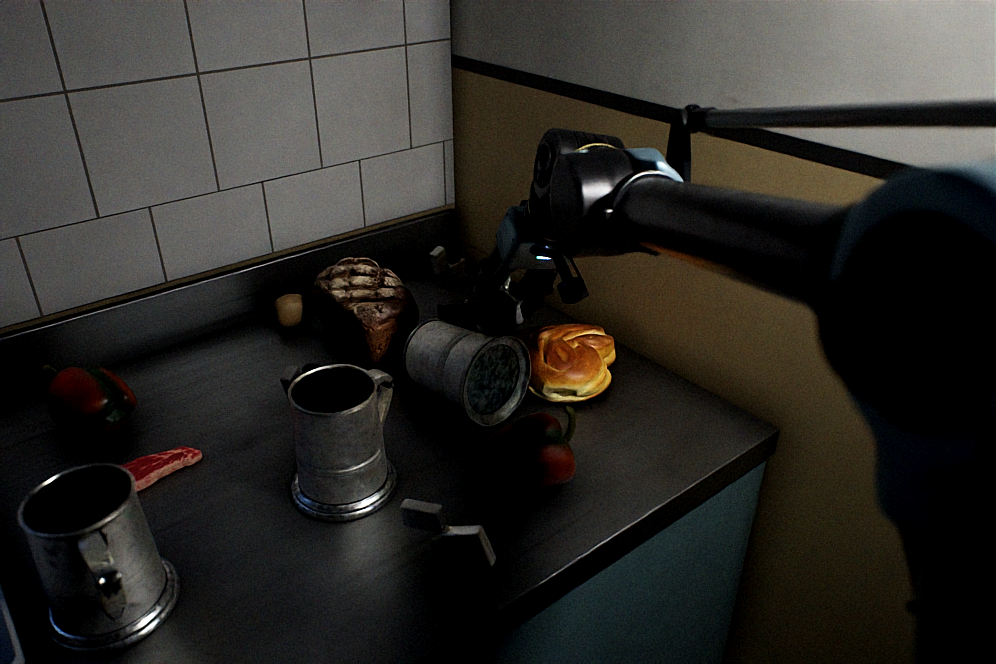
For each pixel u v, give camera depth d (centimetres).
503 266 90.3
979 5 60.8
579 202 66.6
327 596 67.5
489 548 68.3
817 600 92.4
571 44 96.2
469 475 81.2
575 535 73.6
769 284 43.0
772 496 92.9
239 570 70.2
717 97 82.0
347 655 62.3
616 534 73.8
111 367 100.2
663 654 93.6
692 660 100.4
